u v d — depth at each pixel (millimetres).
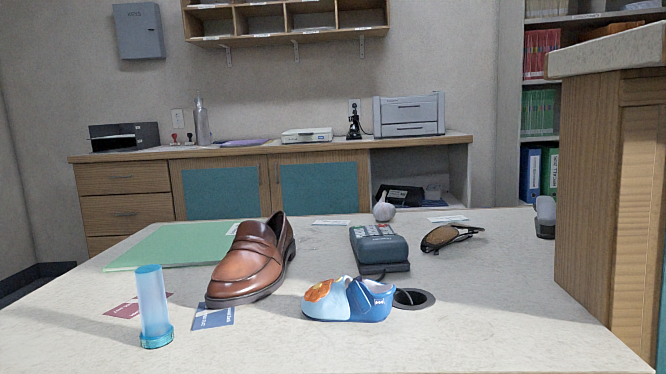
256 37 2270
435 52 2514
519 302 593
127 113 2678
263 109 2629
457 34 2489
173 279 748
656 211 498
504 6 2356
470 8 2459
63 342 562
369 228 852
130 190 2276
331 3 2286
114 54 2613
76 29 2597
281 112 2627
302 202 2238
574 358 464
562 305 579
